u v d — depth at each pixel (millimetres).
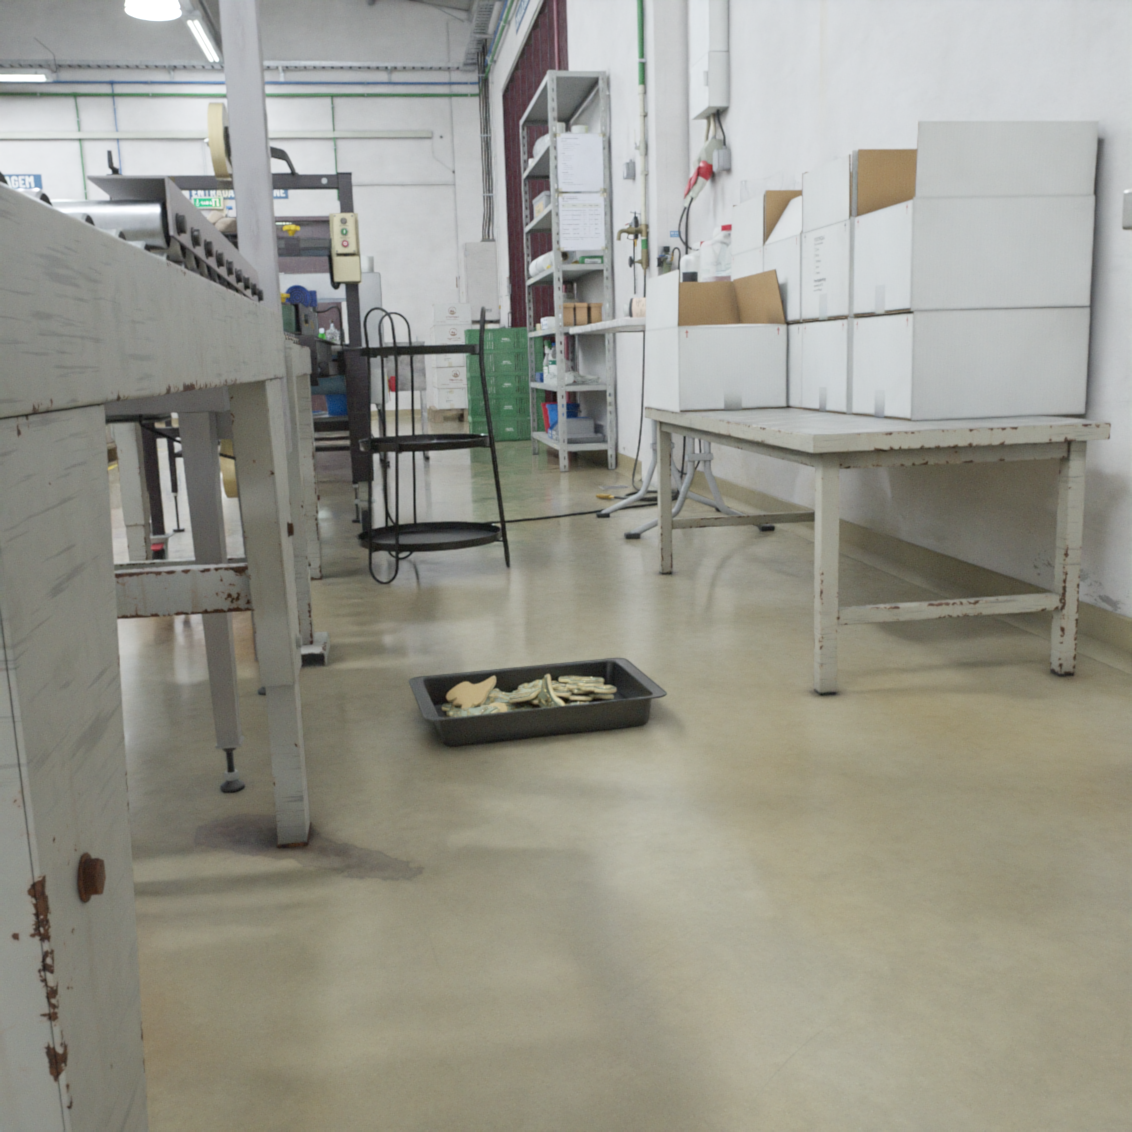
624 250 6047
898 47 3116
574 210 6242
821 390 2729
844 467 2081
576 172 6209
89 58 12382
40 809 437
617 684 2199
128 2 8759
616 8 5896
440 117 13049
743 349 2917
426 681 2142
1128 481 2251
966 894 1355
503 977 1206
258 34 1632
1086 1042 1062
